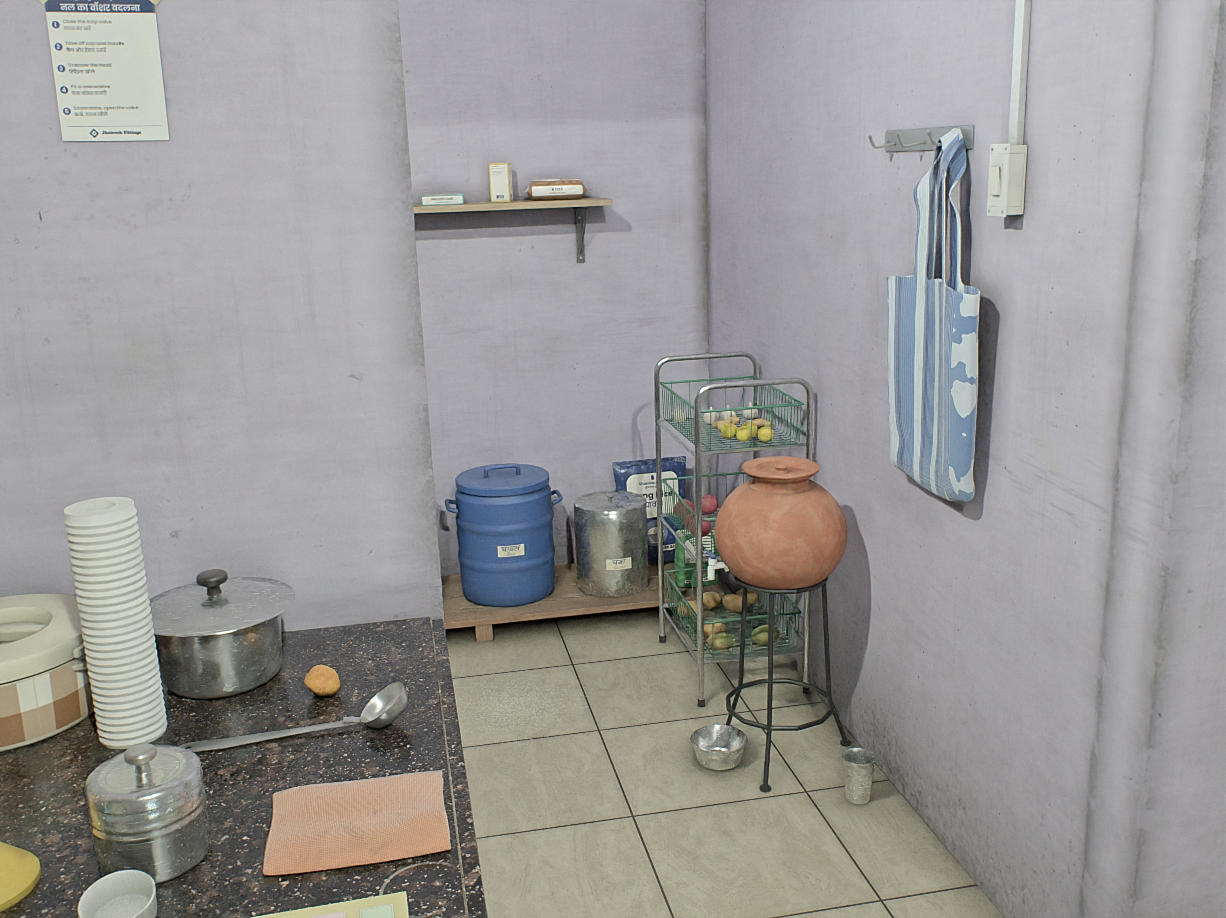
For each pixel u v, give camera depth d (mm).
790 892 2209
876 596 2579
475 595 3496
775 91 2961
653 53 3510
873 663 2629
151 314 1237
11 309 1208
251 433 1288
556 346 3673
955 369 1991
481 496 3403
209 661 1159
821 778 2608
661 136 3577
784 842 2370
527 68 3447
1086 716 1804
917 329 2180
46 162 1181
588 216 3592
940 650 2288
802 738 2790
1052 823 1928
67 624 1143
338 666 1250
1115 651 1706
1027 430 1906
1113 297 1651
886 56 2312
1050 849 1941
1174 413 1534
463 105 3437
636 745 2783
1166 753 1658
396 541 1352
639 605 3487
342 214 1250
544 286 3618
